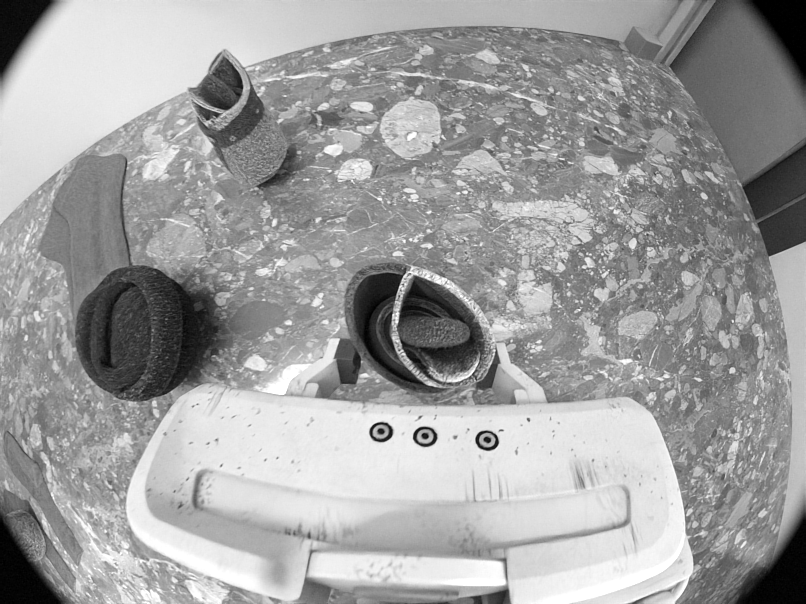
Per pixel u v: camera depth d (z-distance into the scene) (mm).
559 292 221
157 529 56
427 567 54
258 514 75
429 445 96
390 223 235
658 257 224
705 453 185
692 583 149
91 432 203
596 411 102
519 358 212
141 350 155
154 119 277
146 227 244
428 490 83
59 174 277
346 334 219
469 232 232
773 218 257
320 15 246
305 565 62
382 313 142
